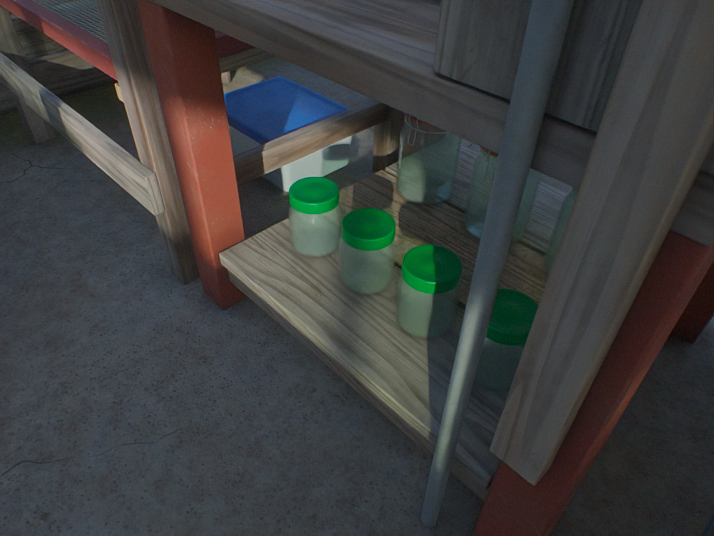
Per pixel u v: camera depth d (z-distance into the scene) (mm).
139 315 786
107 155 767
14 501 579
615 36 234
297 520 566
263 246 734
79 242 911
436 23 389
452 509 577
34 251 892
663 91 210
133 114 665
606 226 253
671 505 583
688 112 207
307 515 571
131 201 1004
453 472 548
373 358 590
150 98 648
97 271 857
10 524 560
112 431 643
